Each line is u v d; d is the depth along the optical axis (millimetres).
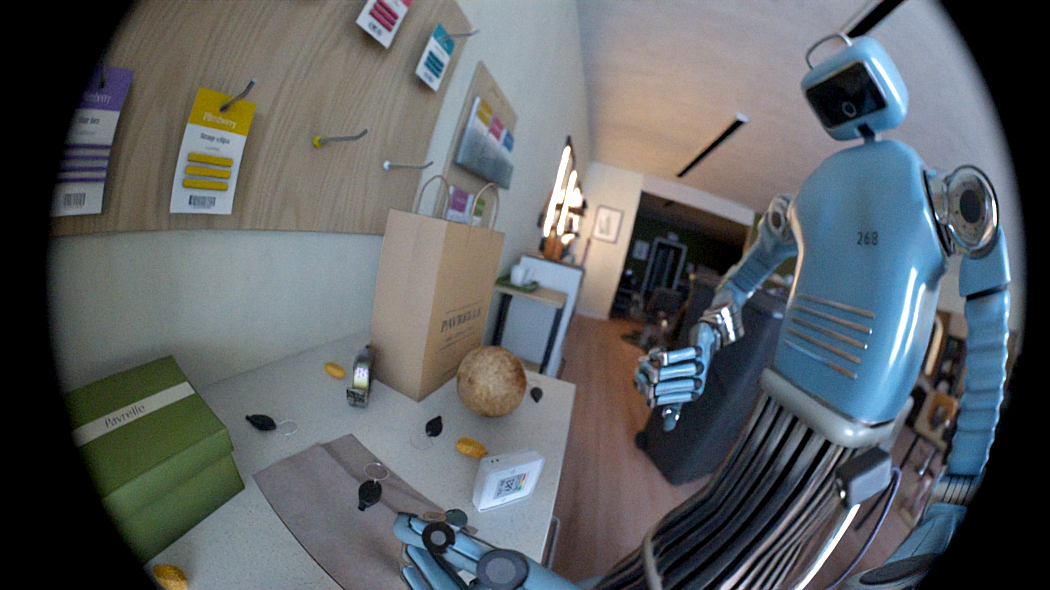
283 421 253
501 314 1644
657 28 1411
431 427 357
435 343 431
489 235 520
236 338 283
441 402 438
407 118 523
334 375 393
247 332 303
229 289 264
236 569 60
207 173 167
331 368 394
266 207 291
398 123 504
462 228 423
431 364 433
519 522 246
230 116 171
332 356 451
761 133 2142
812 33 759
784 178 2787
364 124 421
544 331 1673
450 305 448
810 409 234
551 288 1644
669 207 6963
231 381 263
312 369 390
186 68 95
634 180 5013
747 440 339
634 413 2167
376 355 433
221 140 173
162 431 77
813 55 910
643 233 9786
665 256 12370
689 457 1283
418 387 413
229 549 72
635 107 2679
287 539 124
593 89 2559
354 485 220
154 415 80
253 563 78
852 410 184
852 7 381
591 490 1261
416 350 409
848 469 55
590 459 1522
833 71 201
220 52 128
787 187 2979
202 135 146
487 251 530
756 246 530
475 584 131
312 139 330
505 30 770
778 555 197
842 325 230
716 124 2388
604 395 2398
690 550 302
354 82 358
